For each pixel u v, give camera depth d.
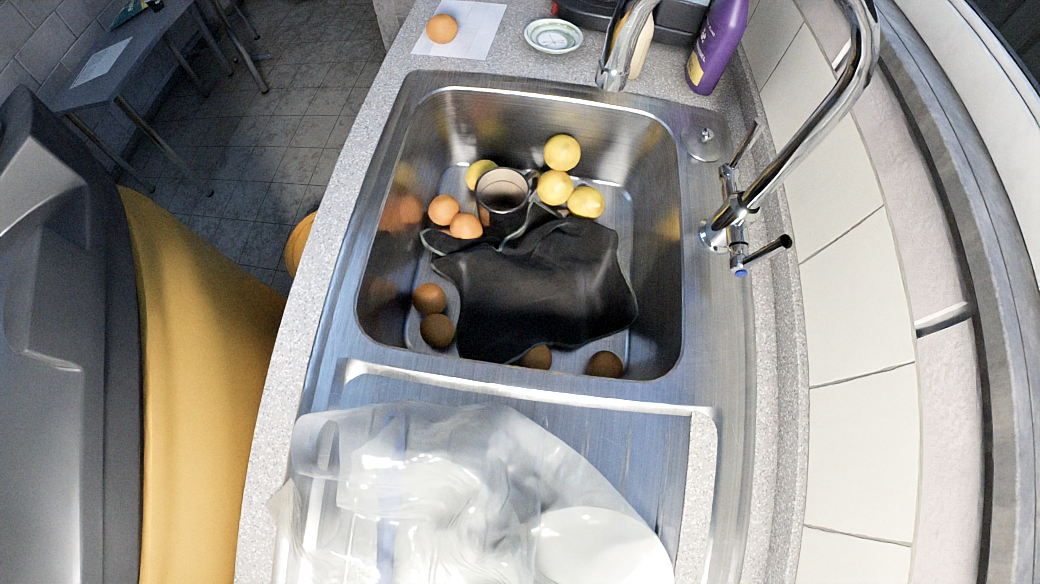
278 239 1.473
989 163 0.178
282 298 0.897
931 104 0.195
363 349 0.413
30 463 0.162
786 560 0.299
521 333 0.564
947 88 0.209
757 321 0.431
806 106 0.400
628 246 0.652
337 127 1.679
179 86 1.864
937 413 0.192
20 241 0.216
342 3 2.082
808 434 0.344
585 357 0.586
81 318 0.233
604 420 0.397
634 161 0.628
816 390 0.348
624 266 0.639
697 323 0.428
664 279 0.502
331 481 0.368
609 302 0.615
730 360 0.412
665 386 0.403
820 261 0.372
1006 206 0.163
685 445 0.386
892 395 0.241
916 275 0.237
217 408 0.413
